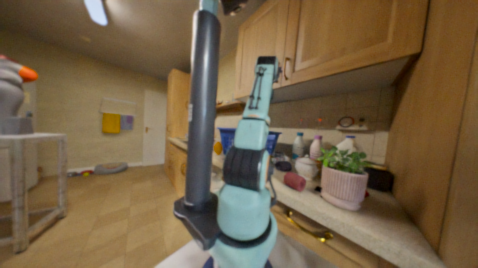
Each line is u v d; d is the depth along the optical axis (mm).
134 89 2654
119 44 1755
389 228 275
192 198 212
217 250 163
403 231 269
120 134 2561
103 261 851
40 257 844
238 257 145
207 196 229
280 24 753
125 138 2623
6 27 1593
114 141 2506
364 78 559
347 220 290
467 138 196
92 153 2307
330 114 806
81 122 2180
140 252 930
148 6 1152
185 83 2088
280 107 1092
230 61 1712
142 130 2822
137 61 2199
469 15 218
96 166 2215
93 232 1063
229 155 181
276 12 784
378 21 444
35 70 1826
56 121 1996
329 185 362
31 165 1573
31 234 1001
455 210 202
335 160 348
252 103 217
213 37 205
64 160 1154
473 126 193
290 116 1018
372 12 455
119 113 2270
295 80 673
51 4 1212
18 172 825
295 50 679
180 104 2061
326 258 336
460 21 237
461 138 204
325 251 341
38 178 1859
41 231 1034
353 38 494
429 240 244
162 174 2430
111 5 1172
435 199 242
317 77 590
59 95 1993
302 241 386
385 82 580
